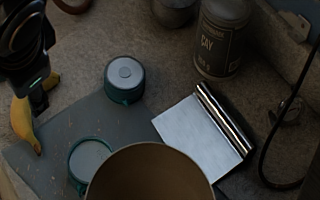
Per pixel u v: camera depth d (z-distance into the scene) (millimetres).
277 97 931
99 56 953
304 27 888
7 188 1001
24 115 808
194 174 683
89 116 862
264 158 843
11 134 825
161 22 1012
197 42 930
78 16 1016
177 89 920
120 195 712
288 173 829
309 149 864
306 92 918
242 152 823
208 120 869
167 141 843
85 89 900
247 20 877
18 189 763
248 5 894
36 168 788
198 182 681
